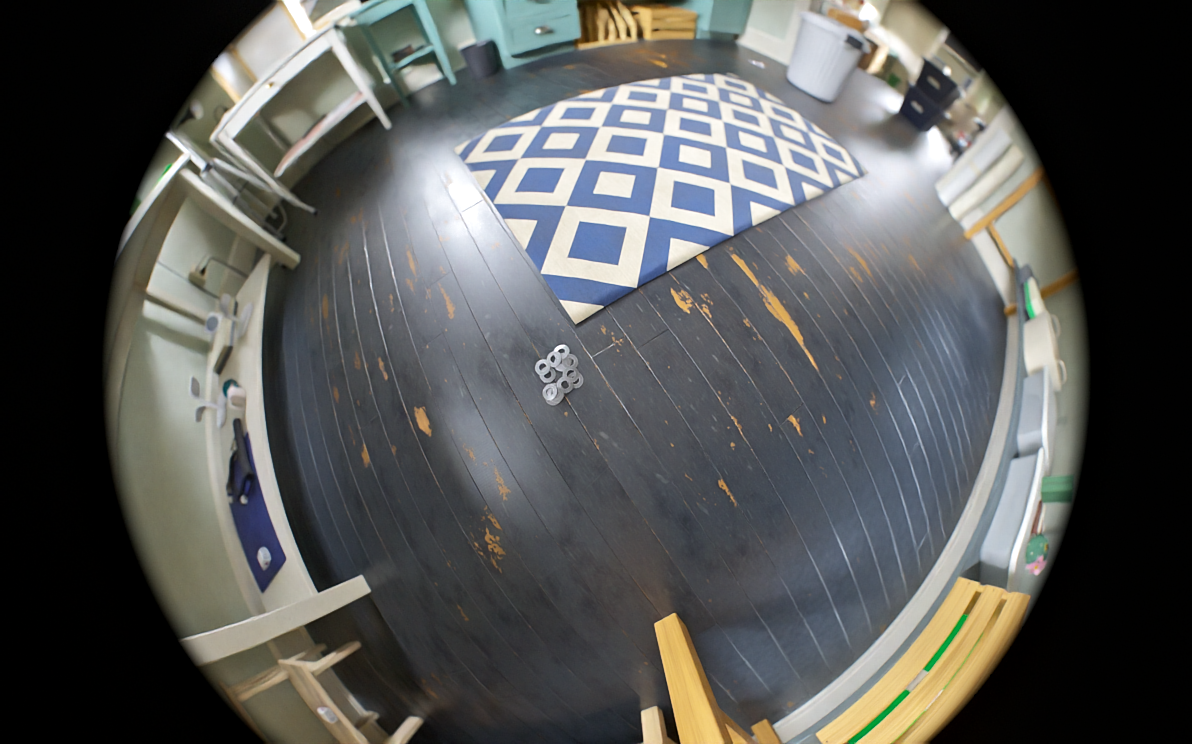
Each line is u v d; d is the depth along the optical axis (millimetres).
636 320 565
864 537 421
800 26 498
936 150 866
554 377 547
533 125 751
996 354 456
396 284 631
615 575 459
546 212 639
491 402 545
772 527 457
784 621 398
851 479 459
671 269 588
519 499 501
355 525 495
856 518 436
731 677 371
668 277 584
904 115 984
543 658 415
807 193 631
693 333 553
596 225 619
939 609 147
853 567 406
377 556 477
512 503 500
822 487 464
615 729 346
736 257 589
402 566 472
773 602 414
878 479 449
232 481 368
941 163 802
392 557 477
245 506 361
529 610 447
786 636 385
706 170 655
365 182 788
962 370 472
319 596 309
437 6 561
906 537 396
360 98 687
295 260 703
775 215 616
